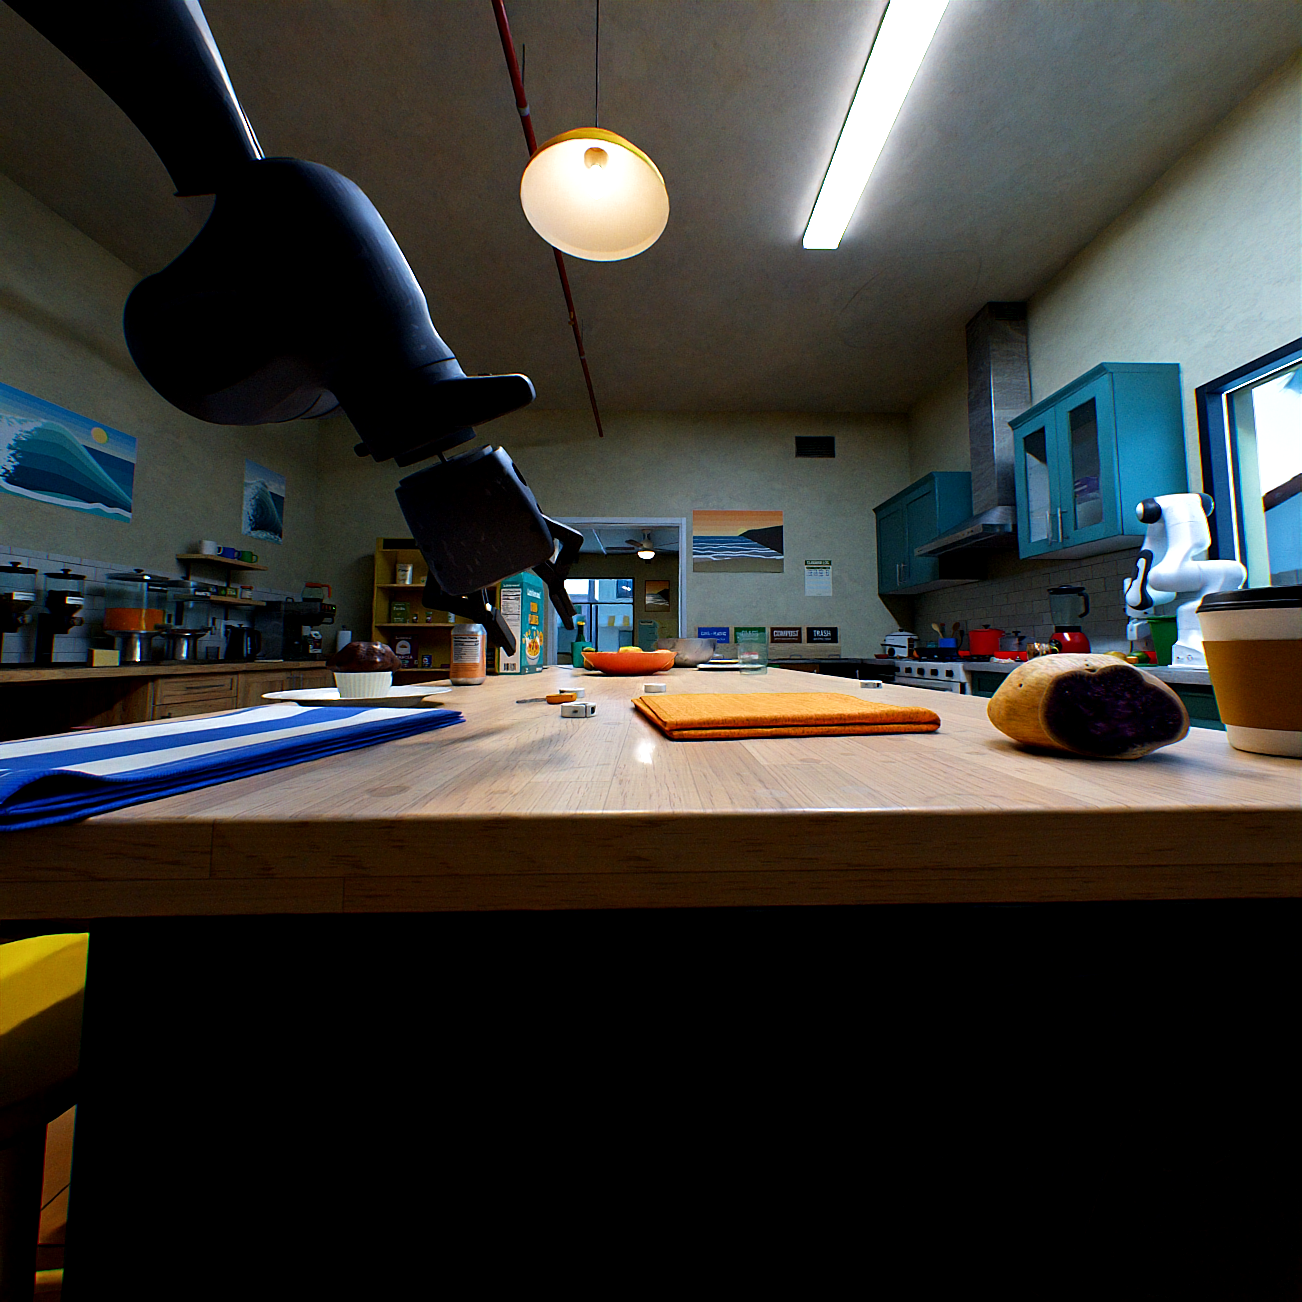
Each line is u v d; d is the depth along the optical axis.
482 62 1.952
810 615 4.676
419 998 0.213
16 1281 0.370
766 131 2.214
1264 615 0.333
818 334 3.637
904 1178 0.213
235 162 0.378
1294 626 0.325
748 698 0.605
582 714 0.536
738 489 4.743
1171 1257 0.214
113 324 2.895
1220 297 2.174
